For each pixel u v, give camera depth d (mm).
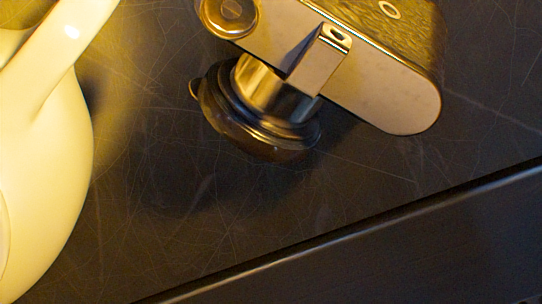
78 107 416
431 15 406
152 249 479
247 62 399
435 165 451
